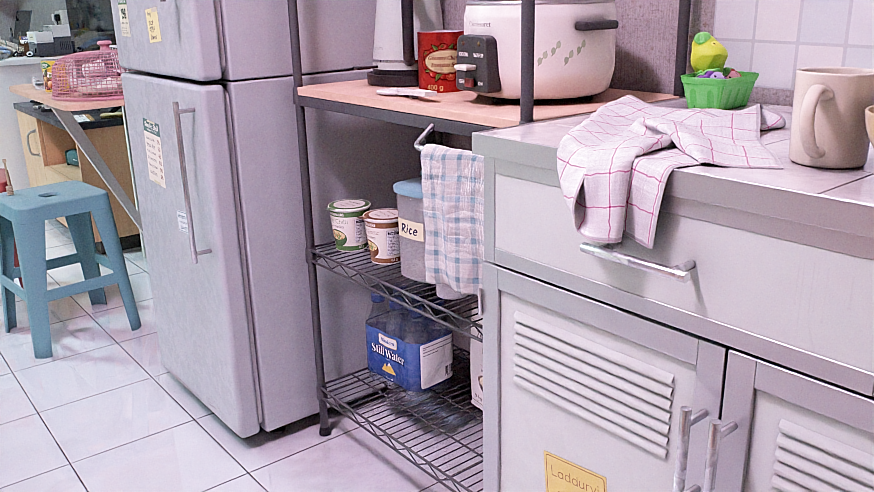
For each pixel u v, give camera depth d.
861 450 0.722
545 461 1.082
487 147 1.021
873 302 0.680
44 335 2.288
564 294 0.977
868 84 0.758
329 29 1.679
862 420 0.709
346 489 1.659
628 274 0.891
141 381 2.150
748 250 0.766
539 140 0.976
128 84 1.866
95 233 3.190
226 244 1.642
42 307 2.273
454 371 2.068
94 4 3.259
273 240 1.711
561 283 0.977
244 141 1.615
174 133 1.695
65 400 2.056
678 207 0.817
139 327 2.503
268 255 1.712
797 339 0.745
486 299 1.099
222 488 1.672
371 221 1.572
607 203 0.849
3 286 2.431
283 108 1.654
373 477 1.698
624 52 1.450
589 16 1.217
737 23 1.264
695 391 0.850
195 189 1.667
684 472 0.836
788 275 0.738
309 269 1.736
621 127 1.030
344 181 1.793
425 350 1.714
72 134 2.644
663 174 0.809
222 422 1.933
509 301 1.071
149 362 2.262
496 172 1.027
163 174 1.803
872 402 0.698
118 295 2.783
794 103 0.807
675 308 0.848
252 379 1.759
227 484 1.685
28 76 3.812
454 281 1.241
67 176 3.299
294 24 1.573
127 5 1.759
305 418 1.943
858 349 0.700
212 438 1.863
